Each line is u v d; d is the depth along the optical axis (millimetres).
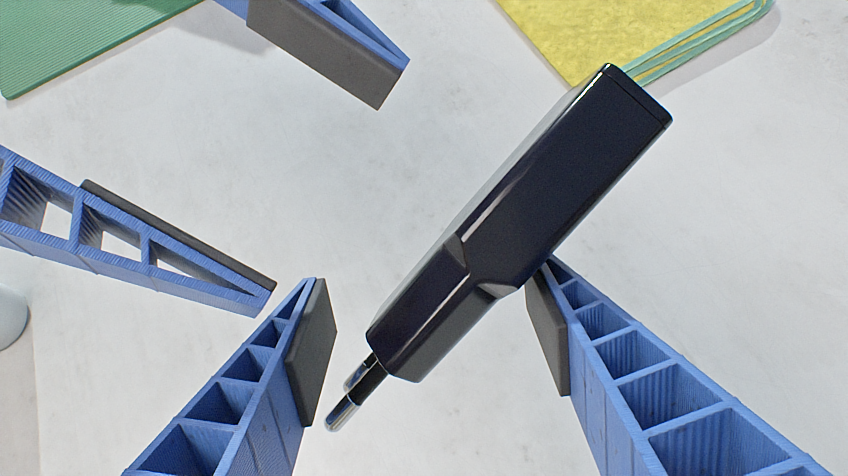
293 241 326
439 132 347
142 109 386
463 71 366
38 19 436
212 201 345
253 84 383
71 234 74
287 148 356
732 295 282
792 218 295
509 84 356
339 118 361
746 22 349
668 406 74
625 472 65
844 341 266
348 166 344
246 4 106
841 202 296
